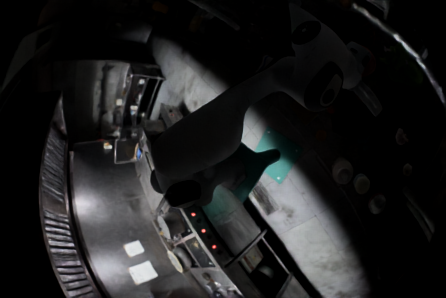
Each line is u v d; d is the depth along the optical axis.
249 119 1.625
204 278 1.070
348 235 0.883
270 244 1.534
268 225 1.551
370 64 0.251
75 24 0.895
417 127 0.140
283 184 1.412
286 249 1.379
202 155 0.240
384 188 0.272
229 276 0.904
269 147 1.481
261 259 1.313
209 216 1.279
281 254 1.422
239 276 0.950
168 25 1.136
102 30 2.550
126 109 3.433
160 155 0.249
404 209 0.175
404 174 0.194
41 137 0.522
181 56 2.455
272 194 1.505
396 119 0.224
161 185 0.333
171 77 2.732
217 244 1.134
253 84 0.296
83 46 2.419
